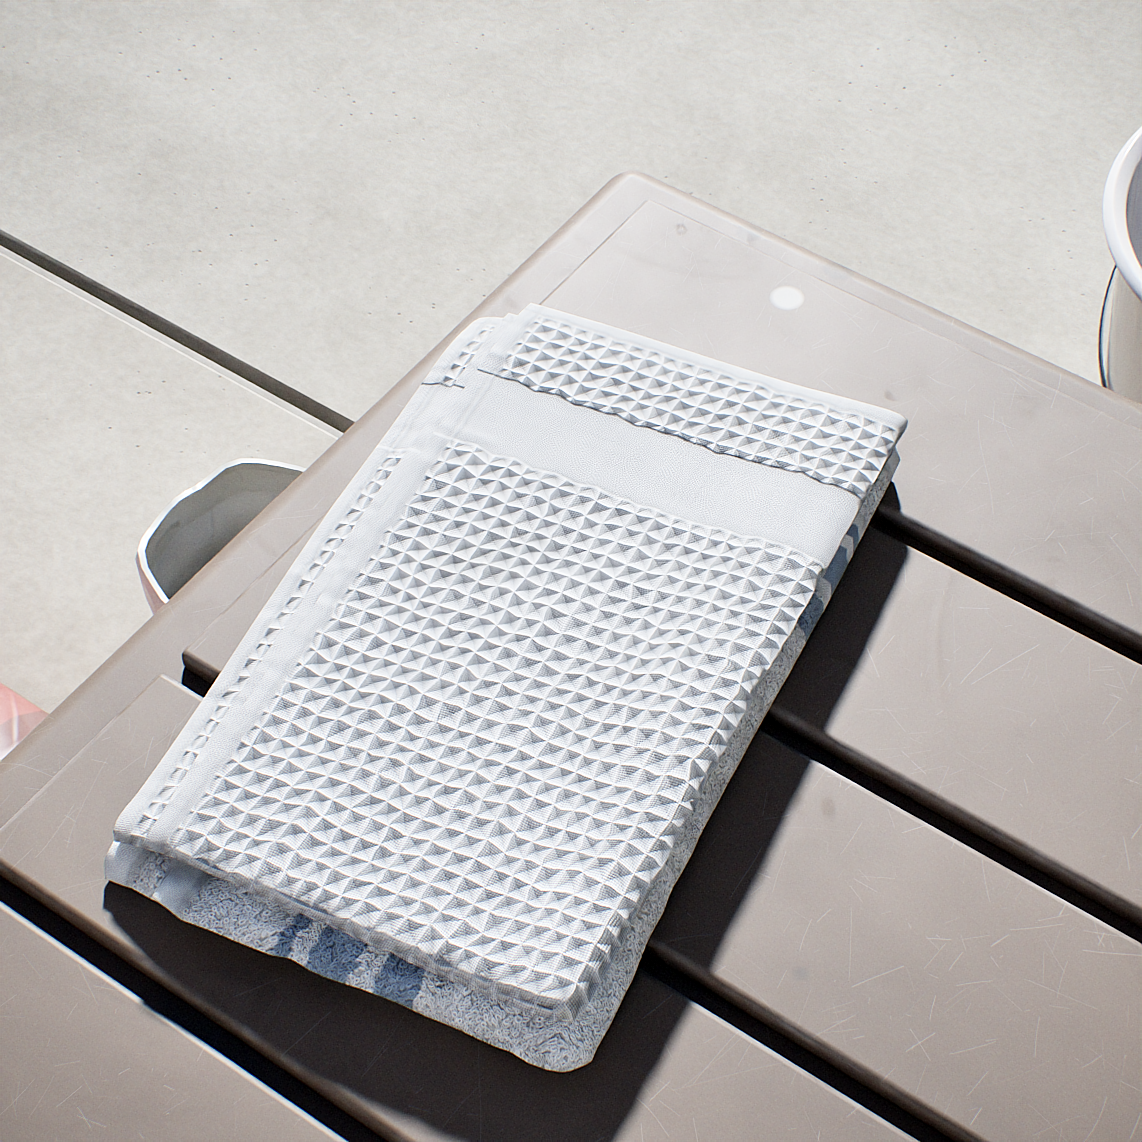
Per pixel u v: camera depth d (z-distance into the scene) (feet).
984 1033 2.316
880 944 2.380
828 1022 2.325
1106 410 2.875
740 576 2.552
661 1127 2.256
